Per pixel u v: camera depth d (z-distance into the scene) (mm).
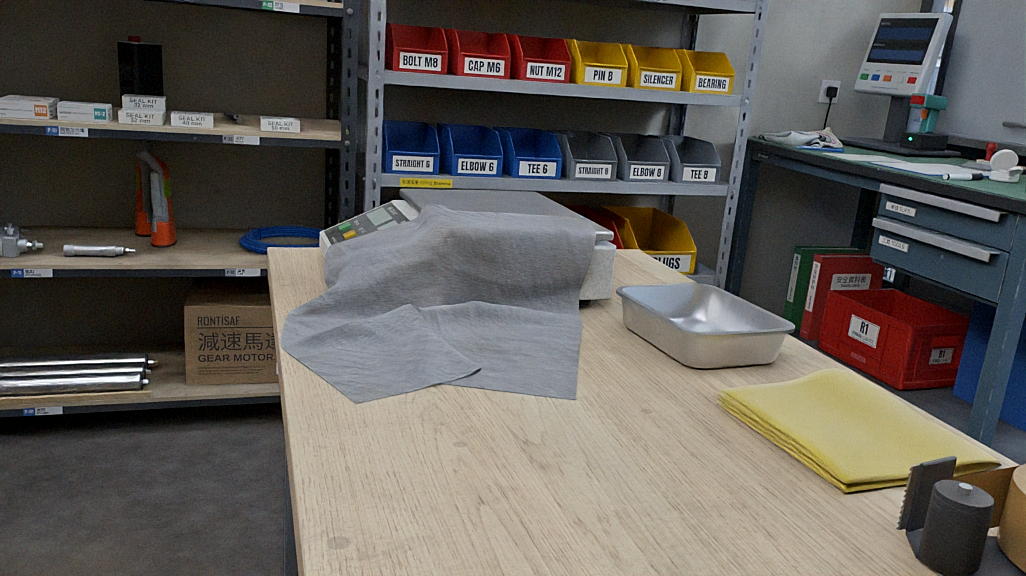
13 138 2455
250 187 2691
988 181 2298
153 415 2494
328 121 2625
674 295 1040
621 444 702
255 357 2453
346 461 636
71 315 2639
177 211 2645
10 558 1807
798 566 552
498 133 2611
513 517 580
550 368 852
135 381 2324
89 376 2298
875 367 2782
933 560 555
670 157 2693
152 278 2680
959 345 2724
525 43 2628
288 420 696
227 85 2585
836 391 801
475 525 566
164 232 2389
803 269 3172
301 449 649
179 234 2564
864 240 3345
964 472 700
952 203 2172
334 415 711
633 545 559
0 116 2065
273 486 2162
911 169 2400
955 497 545
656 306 1032
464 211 1089
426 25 2713
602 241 1073
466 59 2344
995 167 2353
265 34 2577
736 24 3043
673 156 2675
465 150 2659
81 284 2622
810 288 3105
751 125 3179
